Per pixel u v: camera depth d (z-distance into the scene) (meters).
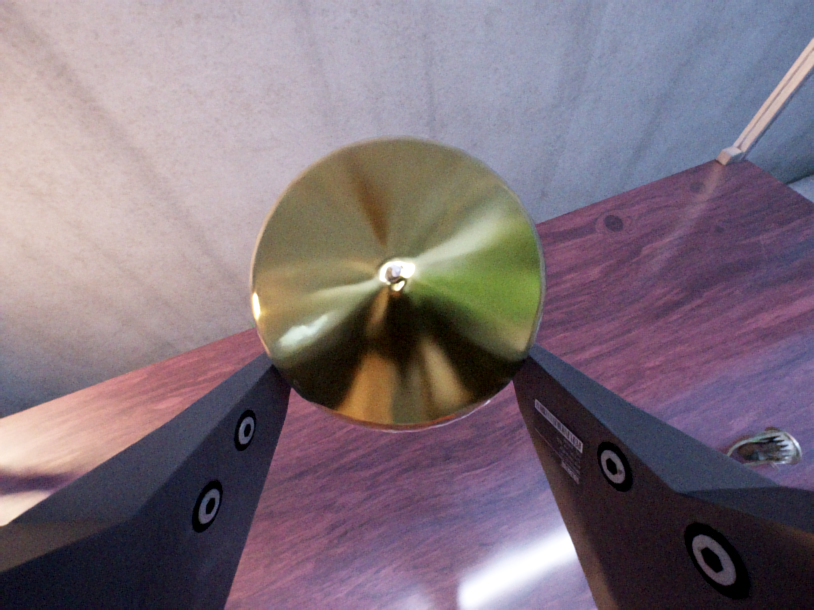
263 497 0.334
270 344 0.075
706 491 0.051
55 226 0.608
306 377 0.074
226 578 0.072
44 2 0.416
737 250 0.444
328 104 0.621
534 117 0.809
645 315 0.405
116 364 0.919
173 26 0.472
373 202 0.067
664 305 0.410
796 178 1.635
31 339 0.765
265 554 0.310
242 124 0.594
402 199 0.067
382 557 0.303
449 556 0.300
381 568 0.299
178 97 0.533
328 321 0.067
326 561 0.304
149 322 0.852
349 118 0.654
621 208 0.494
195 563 0.062
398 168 0.071
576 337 0.397
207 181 0.646
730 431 0.336
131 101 0.516
